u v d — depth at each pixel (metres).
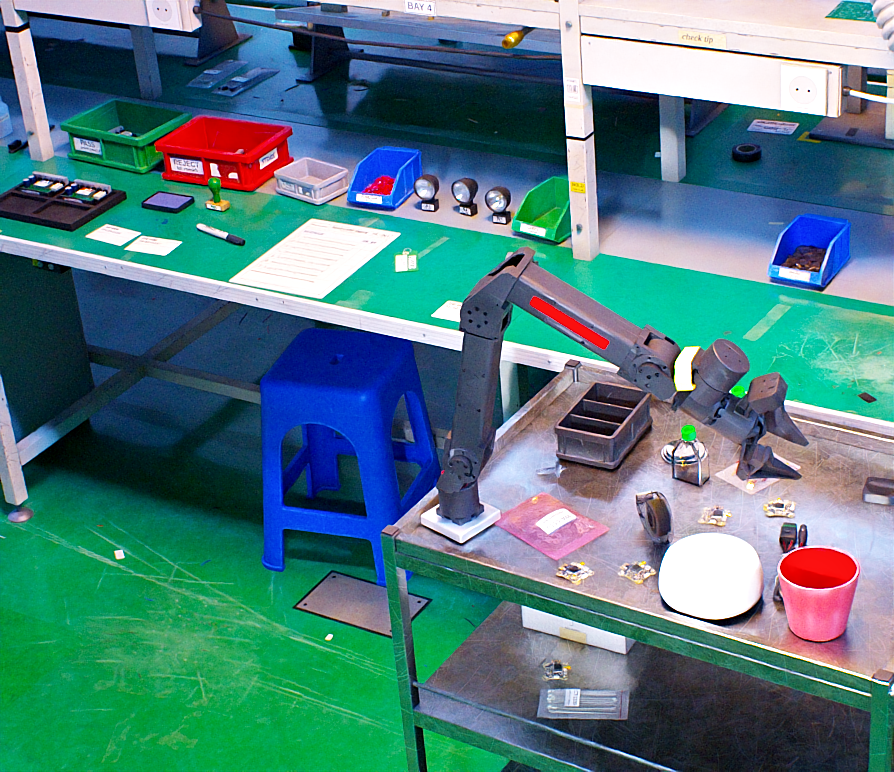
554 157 4.093
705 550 2.662
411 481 4.499
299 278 3.669
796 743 2.832
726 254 3.616
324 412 4.004
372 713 3.759
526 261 2.628
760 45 3.239
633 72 3.392
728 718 2.895
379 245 3.770
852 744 2.820
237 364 5.081
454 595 4.084
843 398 3.113
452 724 2.941
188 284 3.726
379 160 4.036
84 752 3.725
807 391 3.142
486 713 2.953
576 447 2.991
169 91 4.648
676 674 2.999
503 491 2.952
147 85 4.591
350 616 4.046
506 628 3.140
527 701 2.971
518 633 3.126
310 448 4.415
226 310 5.028
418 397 4.189
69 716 3.828
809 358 3.238
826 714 2.884
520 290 2.615
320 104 4.486
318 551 4.274
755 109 4.240
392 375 4.045
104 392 4.657
